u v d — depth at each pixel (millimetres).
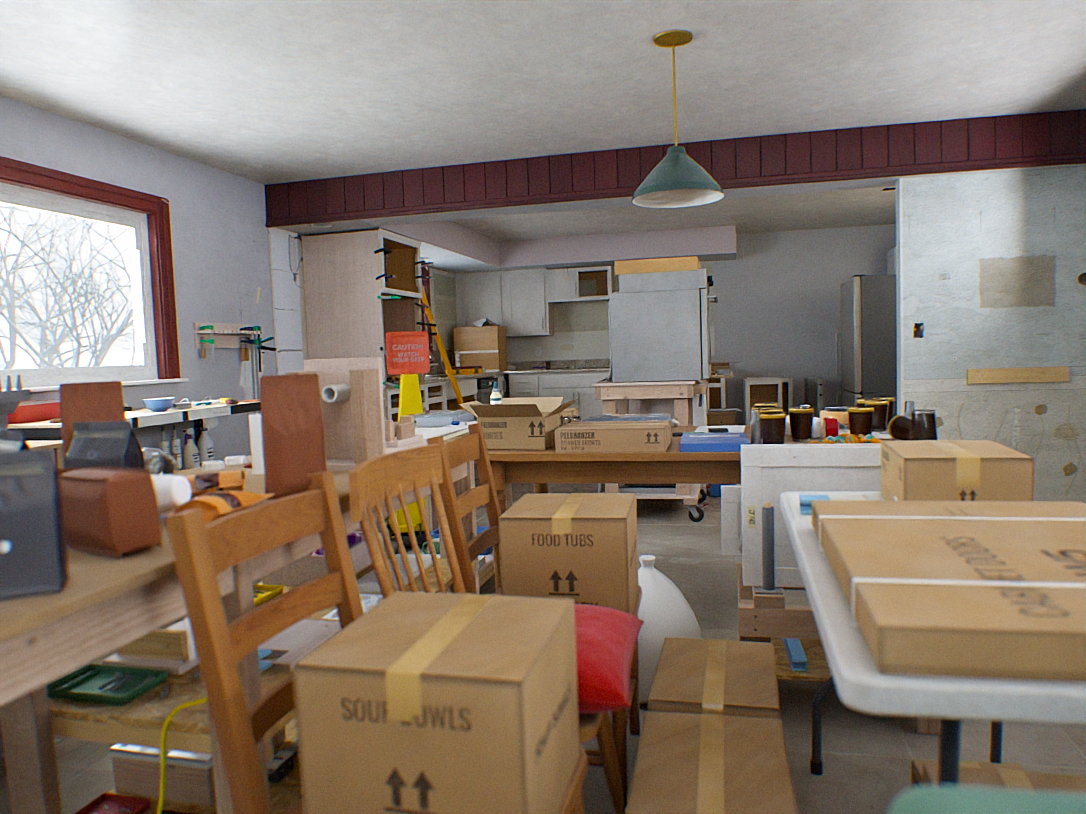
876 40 3153
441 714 973
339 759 1015
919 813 547
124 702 1474
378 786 1005
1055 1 2798
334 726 1012
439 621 1169
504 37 3019
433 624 1159
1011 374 4484
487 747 961
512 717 951
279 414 1564
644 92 3736
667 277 4834
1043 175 4371
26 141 3500
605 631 1538
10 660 878
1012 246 4442
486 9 2763
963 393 4572
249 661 1312
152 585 1106
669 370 4882
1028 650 860
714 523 4882
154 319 4377
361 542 2365
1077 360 4411
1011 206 4425
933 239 4540
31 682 904
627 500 2062
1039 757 2001
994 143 4285
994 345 4510
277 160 4737
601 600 1874
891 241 8255
